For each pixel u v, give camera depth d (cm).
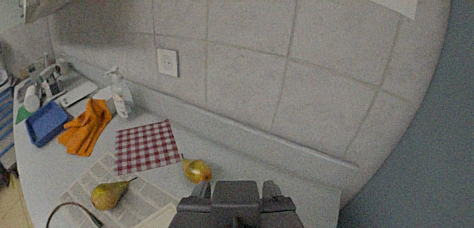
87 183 36.8
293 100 39.4
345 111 34.3
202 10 38.3
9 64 85.1
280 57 36.1
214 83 47.7
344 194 44.7
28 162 34.4
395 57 23.6
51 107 60.6
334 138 38.6
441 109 16.1
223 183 12.7
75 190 33.9
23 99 63.1
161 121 62.1
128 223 31.2
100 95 60.5
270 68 38.3
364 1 22.2
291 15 30.4
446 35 14.0
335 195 41.0
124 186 37.4
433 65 19.0
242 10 34.3
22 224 55.9
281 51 35.2
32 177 30.9
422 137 20.6
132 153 48.6
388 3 19.6
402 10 18.6
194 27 41.7
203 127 55.1
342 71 30.8
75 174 38.0
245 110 47.3
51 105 60.4
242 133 48.5
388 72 25.7
